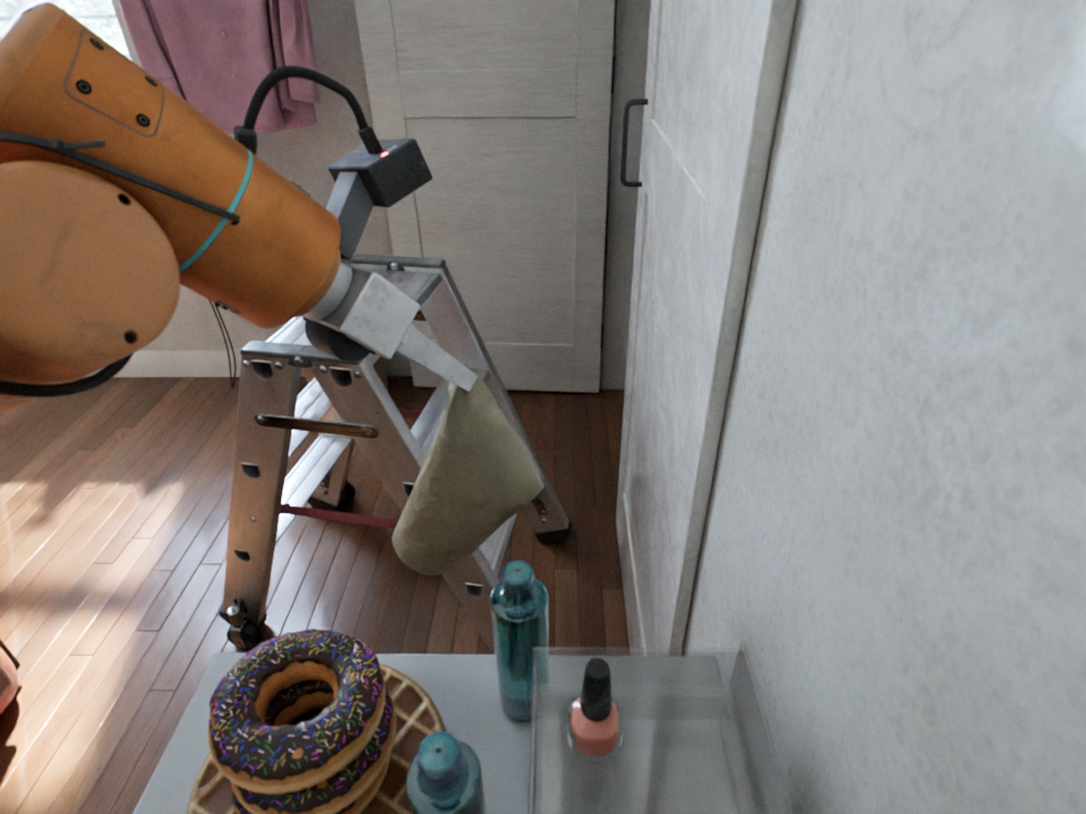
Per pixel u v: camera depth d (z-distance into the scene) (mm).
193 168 354
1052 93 198
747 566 517
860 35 322
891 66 293
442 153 1837
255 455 1114
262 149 1954
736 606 550
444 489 622
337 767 360
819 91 373
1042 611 202
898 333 287
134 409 2232
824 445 367
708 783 462
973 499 236
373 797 414
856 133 327
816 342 378
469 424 586
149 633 1454
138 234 326
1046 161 200
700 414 607
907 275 280
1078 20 188
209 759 445
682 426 790
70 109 311
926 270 265
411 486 1109
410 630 1448
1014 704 215
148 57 1641
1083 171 186
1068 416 192
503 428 595
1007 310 218
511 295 2070
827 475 363
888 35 295
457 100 1748
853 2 330
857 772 328
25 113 302
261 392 1027
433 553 683
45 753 1228
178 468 1953
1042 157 202
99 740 1248
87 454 2020
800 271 403
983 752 231
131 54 1815
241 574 1325
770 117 441
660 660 546
